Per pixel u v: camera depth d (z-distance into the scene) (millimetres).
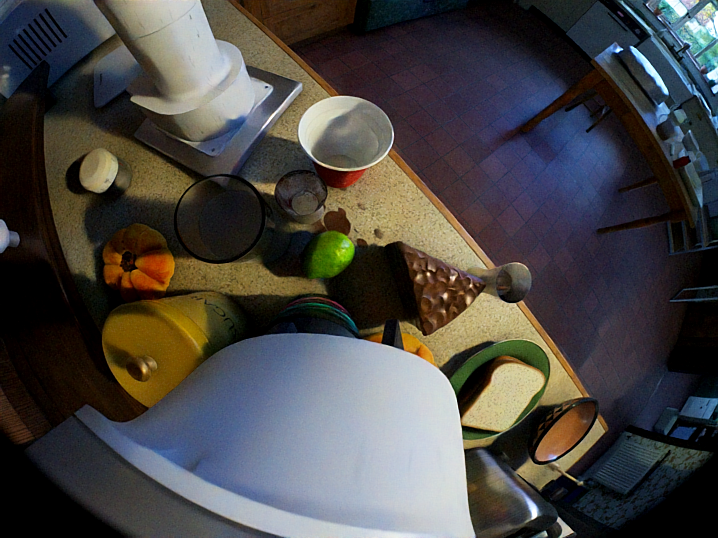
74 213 250
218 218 191
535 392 245
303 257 260
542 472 222
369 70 1485
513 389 244
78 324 142
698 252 1752
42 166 186
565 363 296
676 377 1229
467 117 1493
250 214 196
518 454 240
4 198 139
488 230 1319
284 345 54
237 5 391
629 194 1615
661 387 1175
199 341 143
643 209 1617
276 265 286
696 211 727
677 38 1146
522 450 243
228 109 261
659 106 882
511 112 1571
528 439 226
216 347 162
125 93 310
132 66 306
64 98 286
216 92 232
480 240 1298
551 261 1330
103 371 133
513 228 1345
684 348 1168
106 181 232
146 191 282
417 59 1571
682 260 1618
